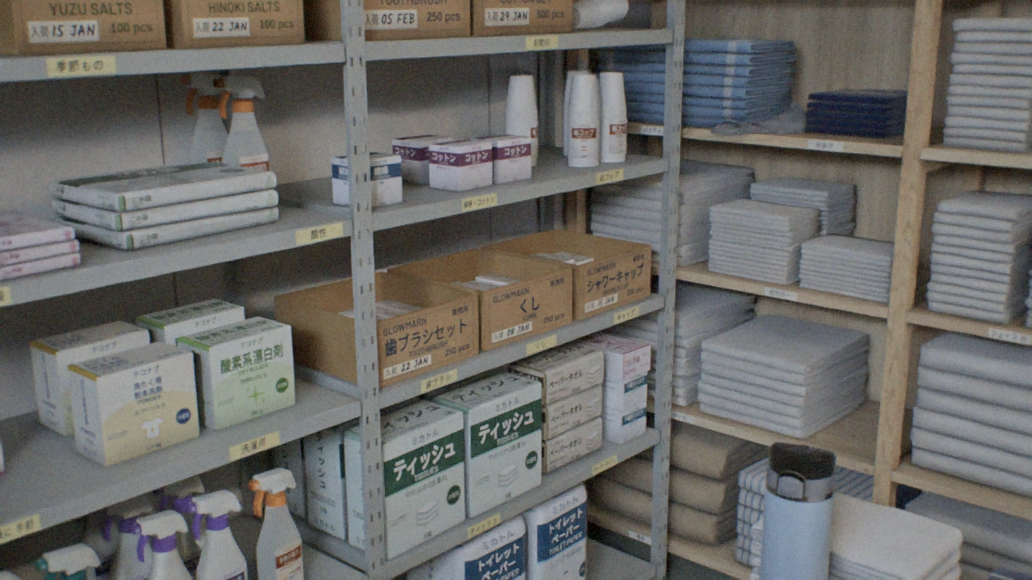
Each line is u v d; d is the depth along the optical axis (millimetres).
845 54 2828
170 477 1753
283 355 1967
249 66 1730
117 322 1996
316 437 2246
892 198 2822
